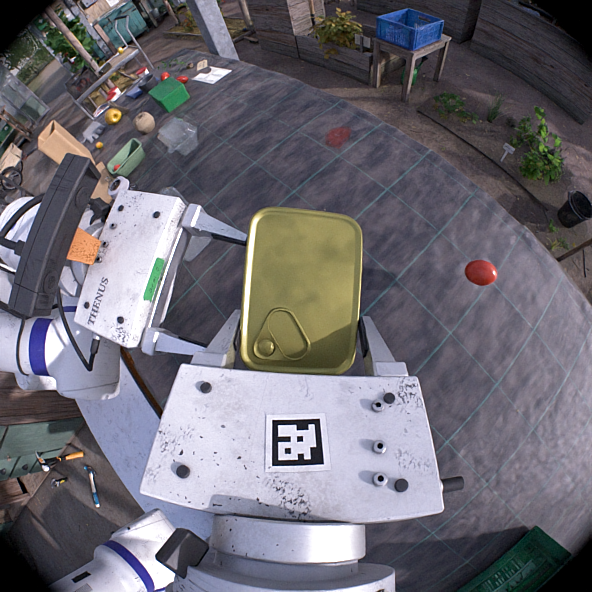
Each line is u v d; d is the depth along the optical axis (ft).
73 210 0.478
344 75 5.552
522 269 1.471
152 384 1.752
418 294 1.583
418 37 3.371
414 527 1.217
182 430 0.347
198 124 2.337
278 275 0.614
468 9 4.046
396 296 1.606
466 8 4.019
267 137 2.100
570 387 1.199
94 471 4.232
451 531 1.150
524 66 4.288
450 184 1.710
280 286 0.614
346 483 0.297
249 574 0.192
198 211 0.684
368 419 0.371
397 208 1.737
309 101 2.144
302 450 0.334
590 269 3.394
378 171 1.832
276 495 0.285
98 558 0.898
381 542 1.227
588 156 3.839
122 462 2.197
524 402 1.275
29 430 2.898
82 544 3.797
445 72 5.147
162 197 0.655
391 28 3.804
